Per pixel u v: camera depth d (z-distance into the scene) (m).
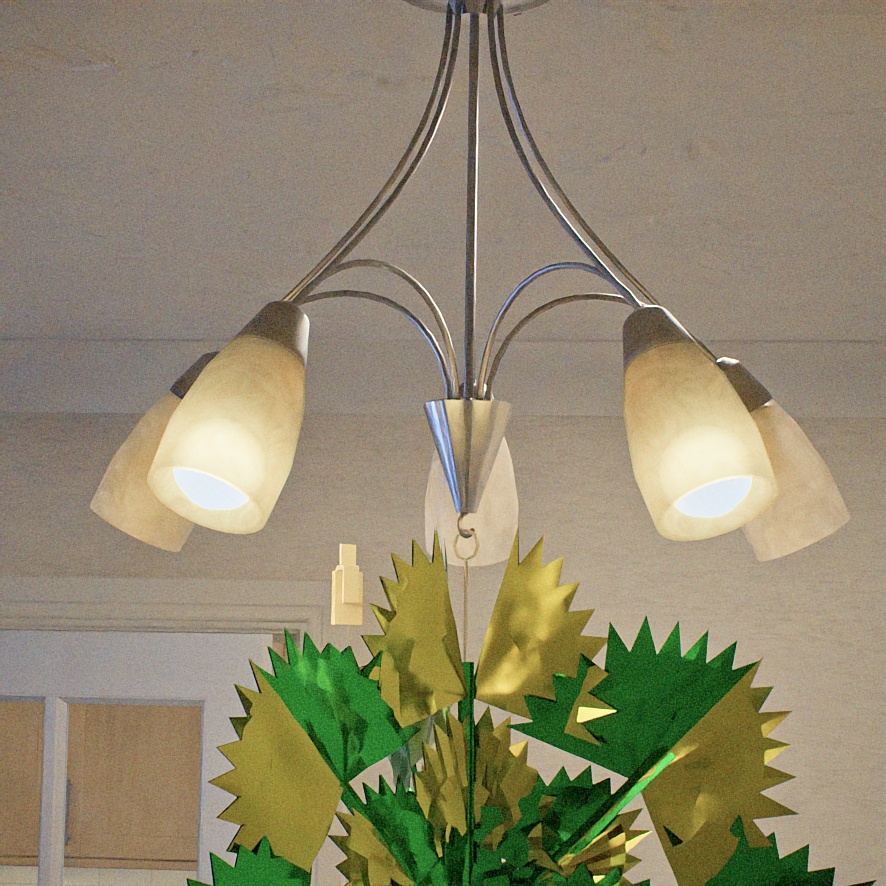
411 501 2.873
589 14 1.391
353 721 1.167
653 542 2.834
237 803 1.104
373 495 2.879
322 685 1.150
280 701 1.122
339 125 1.690
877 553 2.803
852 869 2.764
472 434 1.228
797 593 2.808
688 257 2.209
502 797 1.223
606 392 2.852
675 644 1.209
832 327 2.645
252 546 2.888
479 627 2.846
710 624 2.815
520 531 2.854
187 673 2.738
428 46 1.469
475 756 1.233
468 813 1.224
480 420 1.228
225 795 2.705
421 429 2.882
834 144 1.723
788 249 2.158
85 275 2.376
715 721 1.201
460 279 2.360
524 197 1.939
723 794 1.194
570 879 1.208
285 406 1.074
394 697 1.190
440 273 2.325
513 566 1.238
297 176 1.871
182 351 2.870
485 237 2.125
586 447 2.857
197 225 2.091
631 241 2.132
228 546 2.892
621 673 1.215
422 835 1.196
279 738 1.125
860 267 2.247
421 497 2.872
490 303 2.513
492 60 1.253
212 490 1.058
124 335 2.815
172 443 1.055
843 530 2.811
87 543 2.912
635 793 1.207
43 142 1.764
